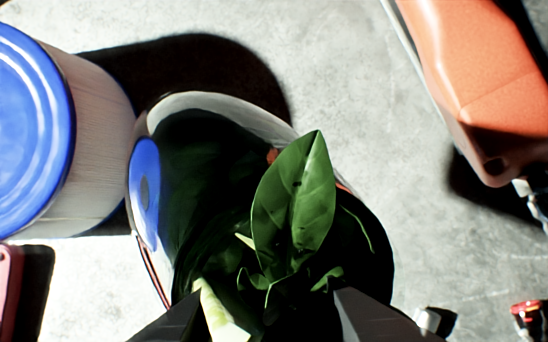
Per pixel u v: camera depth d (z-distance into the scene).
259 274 0.199
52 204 0.397
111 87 0.462
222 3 0.480
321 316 0.205
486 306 0.445
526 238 0.443
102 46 0.493
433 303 0.451
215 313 0.179
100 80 0.450
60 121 0.386
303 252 0.196
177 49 0.484
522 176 0.326
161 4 0.487
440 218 0.452
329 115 0.466
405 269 0.454
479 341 0.445
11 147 0.390
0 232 0.389
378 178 0.459
